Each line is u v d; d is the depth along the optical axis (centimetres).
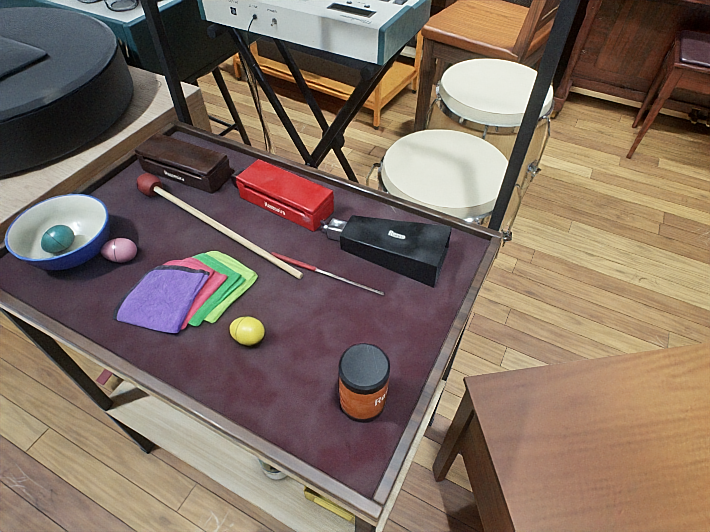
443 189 96.0
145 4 81.7
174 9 129.0
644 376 92.4
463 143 106.7
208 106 254.6
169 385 60.0
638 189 212.7
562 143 235.8
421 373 63.0
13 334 158.3
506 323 163.7
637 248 188.3
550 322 164.2
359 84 126.1
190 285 69.1
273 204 81.3
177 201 82.0
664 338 160.4
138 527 120.7
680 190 212.7
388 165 101.0
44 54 97.3
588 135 240.8
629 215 201.2
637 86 242.5
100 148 98.8
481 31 160.9
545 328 162.5
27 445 134.0
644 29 224.1
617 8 223.6
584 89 254.4
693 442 83.9
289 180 81.7
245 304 70.1
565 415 87.0
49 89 89.9
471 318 164.9
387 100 237.5
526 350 156.7
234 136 236.3
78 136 95.9
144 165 89.3
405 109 255.1
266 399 60.3
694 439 84.3
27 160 91.1
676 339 160.2
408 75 249.9
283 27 116.3
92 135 98.5
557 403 88.5
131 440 135.4
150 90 114.7
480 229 79.3
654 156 229.6
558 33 54.4
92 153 97.6
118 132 102.7
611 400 89.0
